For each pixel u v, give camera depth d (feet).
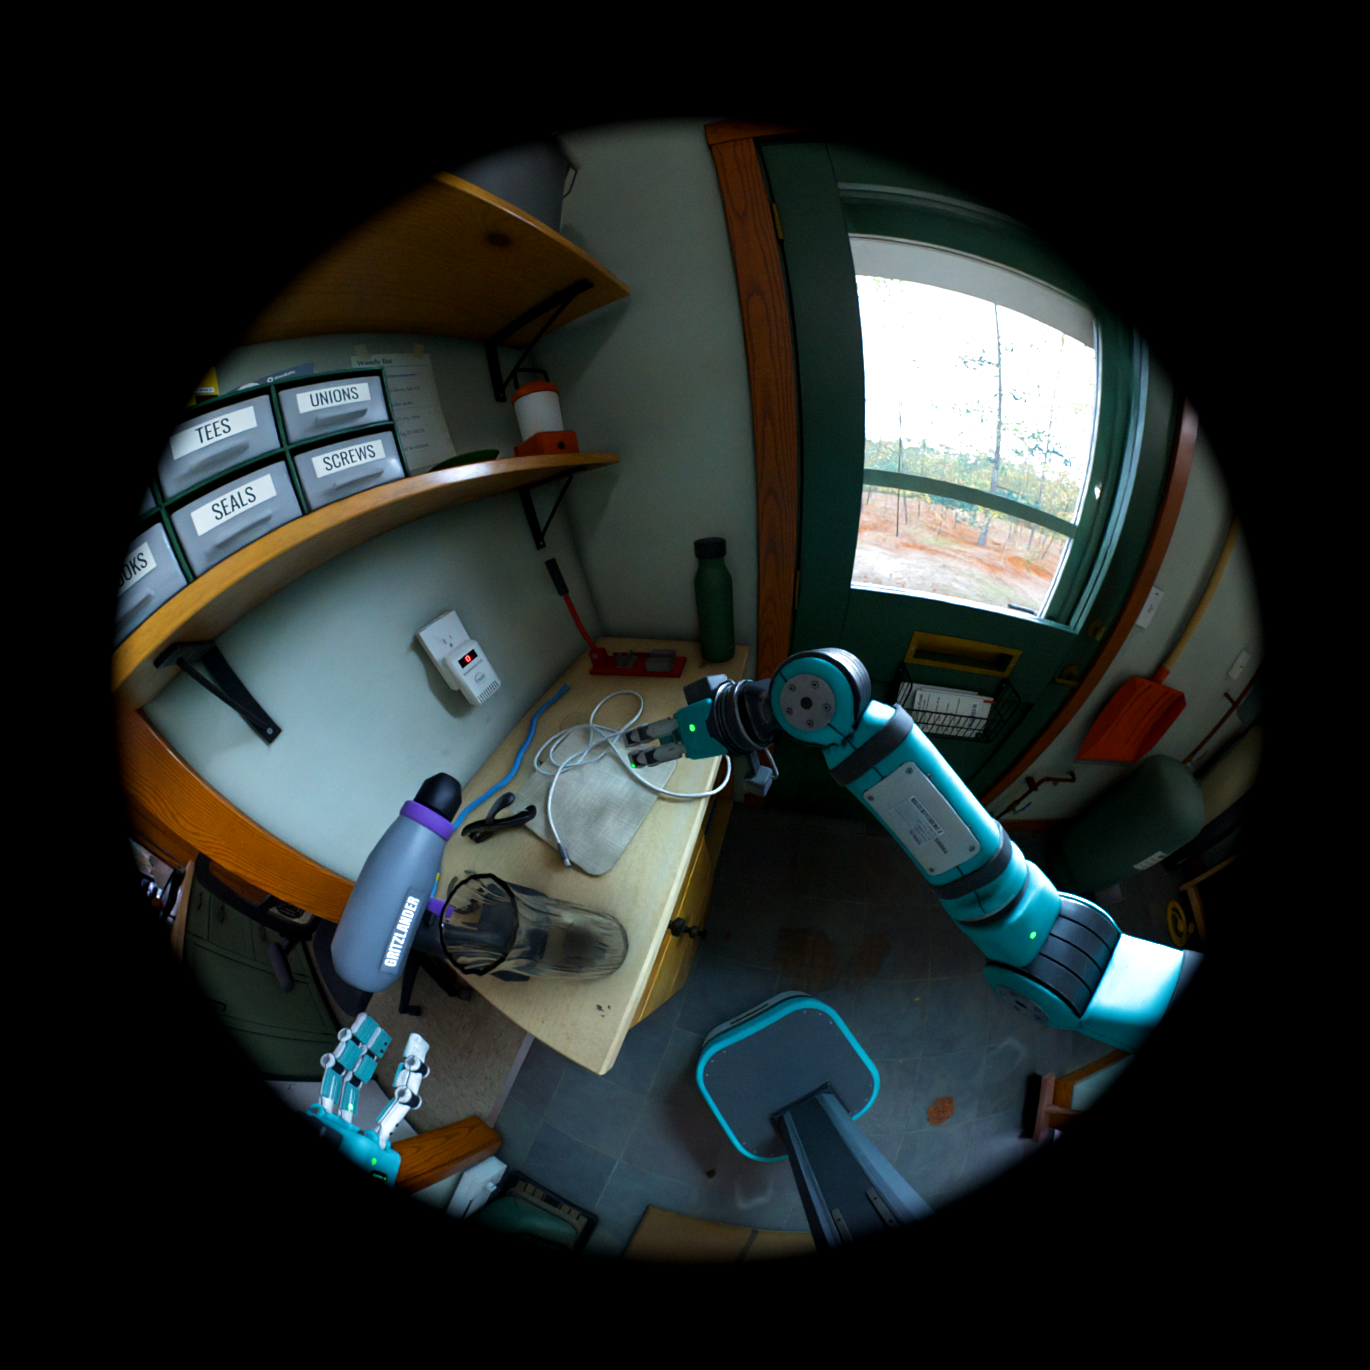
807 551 1.666
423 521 0.964
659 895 0.949
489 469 0.758
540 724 1.780
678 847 1.099
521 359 0.864
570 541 2.065
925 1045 1.133
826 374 0.911
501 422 1.150
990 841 0.359
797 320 0.726
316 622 0.586
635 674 2.055
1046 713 1.562
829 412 1.060
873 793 0.514
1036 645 1.320
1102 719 1.110
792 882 3.165
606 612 2.524
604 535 2.006
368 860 0.378
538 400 0.991
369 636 0.840
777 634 2.095
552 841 1.136
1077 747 1.535
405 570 0.950
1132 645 0.744
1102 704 1.161
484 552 1.375
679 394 1.201
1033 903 0.251
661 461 1.529
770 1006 1.763
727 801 3.886
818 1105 0.708
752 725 0.691
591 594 2.433
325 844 0.584
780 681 0.612
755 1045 1.337
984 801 2.496
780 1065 1.149
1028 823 2.468
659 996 1.249
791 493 1.415
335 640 0.683
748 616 2.132
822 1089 0.873
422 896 0.430
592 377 1.182
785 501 1.458
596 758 1.482
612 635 2.695
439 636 1.150
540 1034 0.511
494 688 1.433
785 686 0.596
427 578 1.077
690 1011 2.080
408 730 1.077
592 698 1.929
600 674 2.131
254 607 0.304
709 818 3.078
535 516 1.649
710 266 0.560
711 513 1.691
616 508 1.831
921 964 1.925
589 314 0.848
